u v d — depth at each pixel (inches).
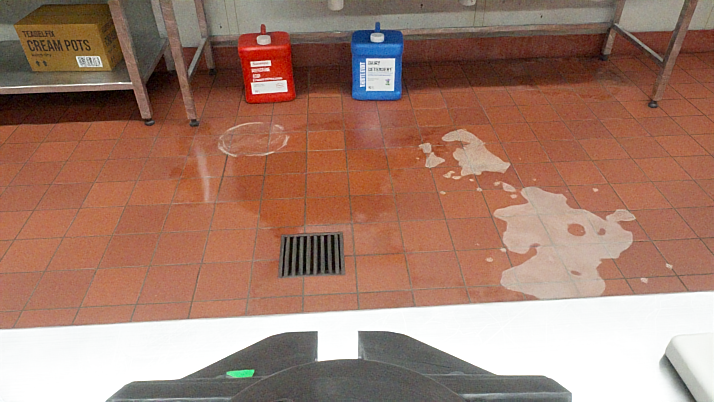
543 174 78.19
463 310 13.93
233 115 93.32
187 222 70.45
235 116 93.03
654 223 69.25
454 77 104.41
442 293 60.13
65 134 88.82
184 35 104.29
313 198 74.26
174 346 13.13
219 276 62.60
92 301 59.75
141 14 101.31
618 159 81.08
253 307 58.81
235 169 80.11
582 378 12.30
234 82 103.77
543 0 104.40
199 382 3.95
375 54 91.54
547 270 62.79
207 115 93.43
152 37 101.31
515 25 104.66
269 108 95.21
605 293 59.86
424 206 72.57
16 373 12.57
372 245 66.53
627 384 12.17
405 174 78.59
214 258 65.00
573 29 108.44
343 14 103.68
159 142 86.48
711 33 110.24
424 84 102.12
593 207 72.00
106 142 86.66
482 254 65.04
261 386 3.03
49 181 78.19
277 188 76.20
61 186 77.17
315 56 108.03
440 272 62.72
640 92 98.47
